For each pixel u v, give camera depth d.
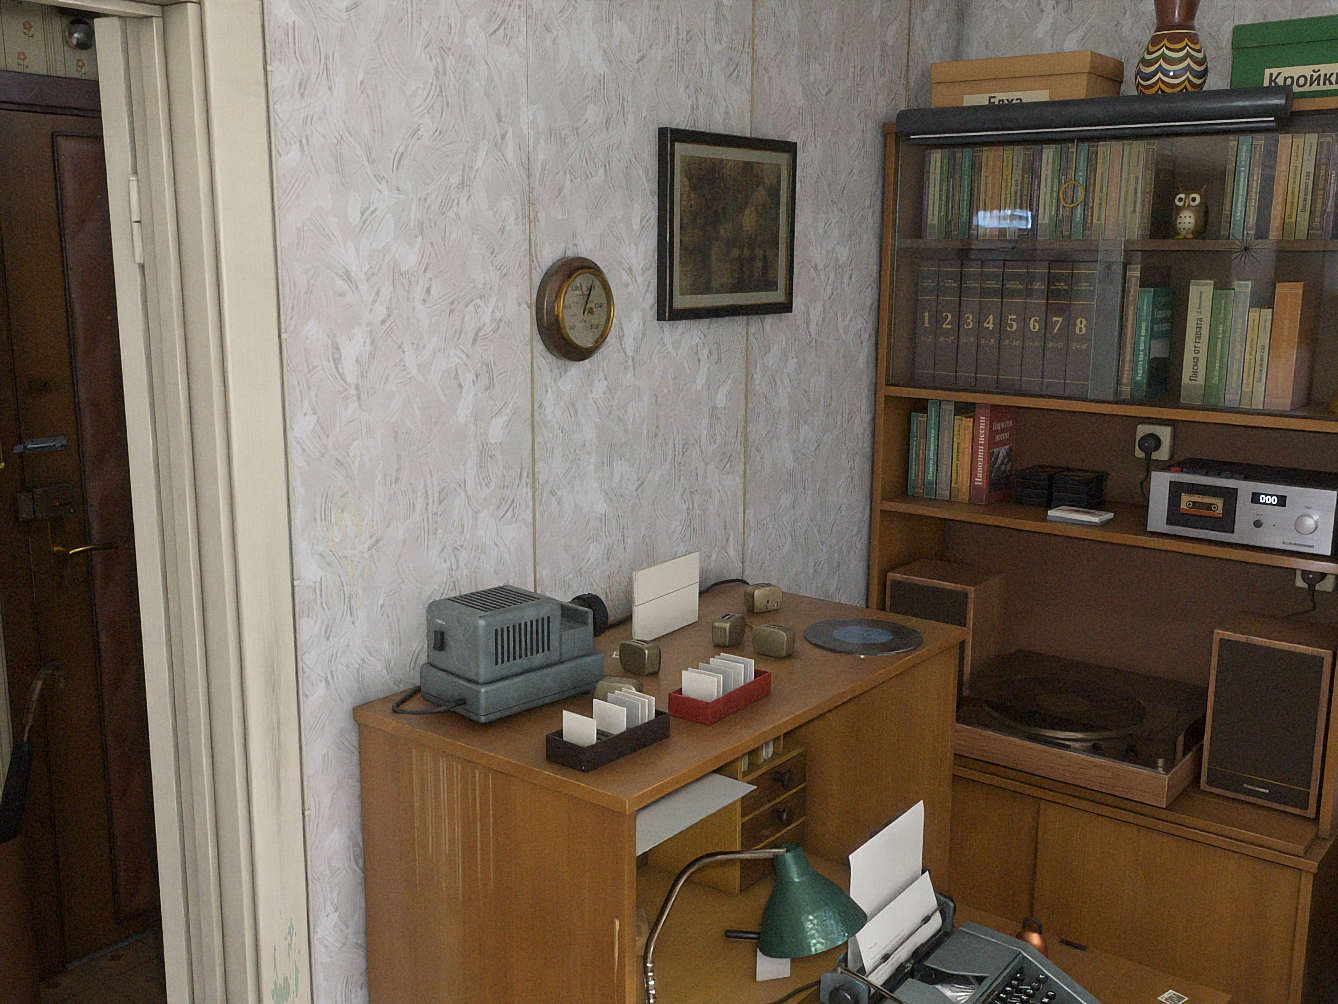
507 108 1.750
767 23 2.188
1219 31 2.426
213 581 1.514
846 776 2.170
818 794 2.210
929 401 2.648
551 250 1.850
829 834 2.209
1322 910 2.257
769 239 2.251
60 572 3.143
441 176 1.675
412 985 1.680
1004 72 2.438
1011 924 2.011
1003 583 2.702
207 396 1.465
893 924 1.726
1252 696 2.280
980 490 2.613
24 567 3.058
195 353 1.467
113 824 3.332
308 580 1.590
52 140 2.997
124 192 1.499
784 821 2.123
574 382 1.923
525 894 1.522
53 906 3.223
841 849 2.198
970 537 2.867
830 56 2.351
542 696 1.636
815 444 2.480
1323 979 2.347
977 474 2.612
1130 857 2.346
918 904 1.785
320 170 1.530
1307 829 2.219
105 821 3.319
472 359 1.757
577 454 1.948
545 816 1.482
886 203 2.544
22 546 3.048
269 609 1.536
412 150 1.633
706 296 2.128
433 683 1.636
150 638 1.608
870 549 2.683
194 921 1.653
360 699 1.679
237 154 1.430
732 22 2.113
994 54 2.688
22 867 2.945
